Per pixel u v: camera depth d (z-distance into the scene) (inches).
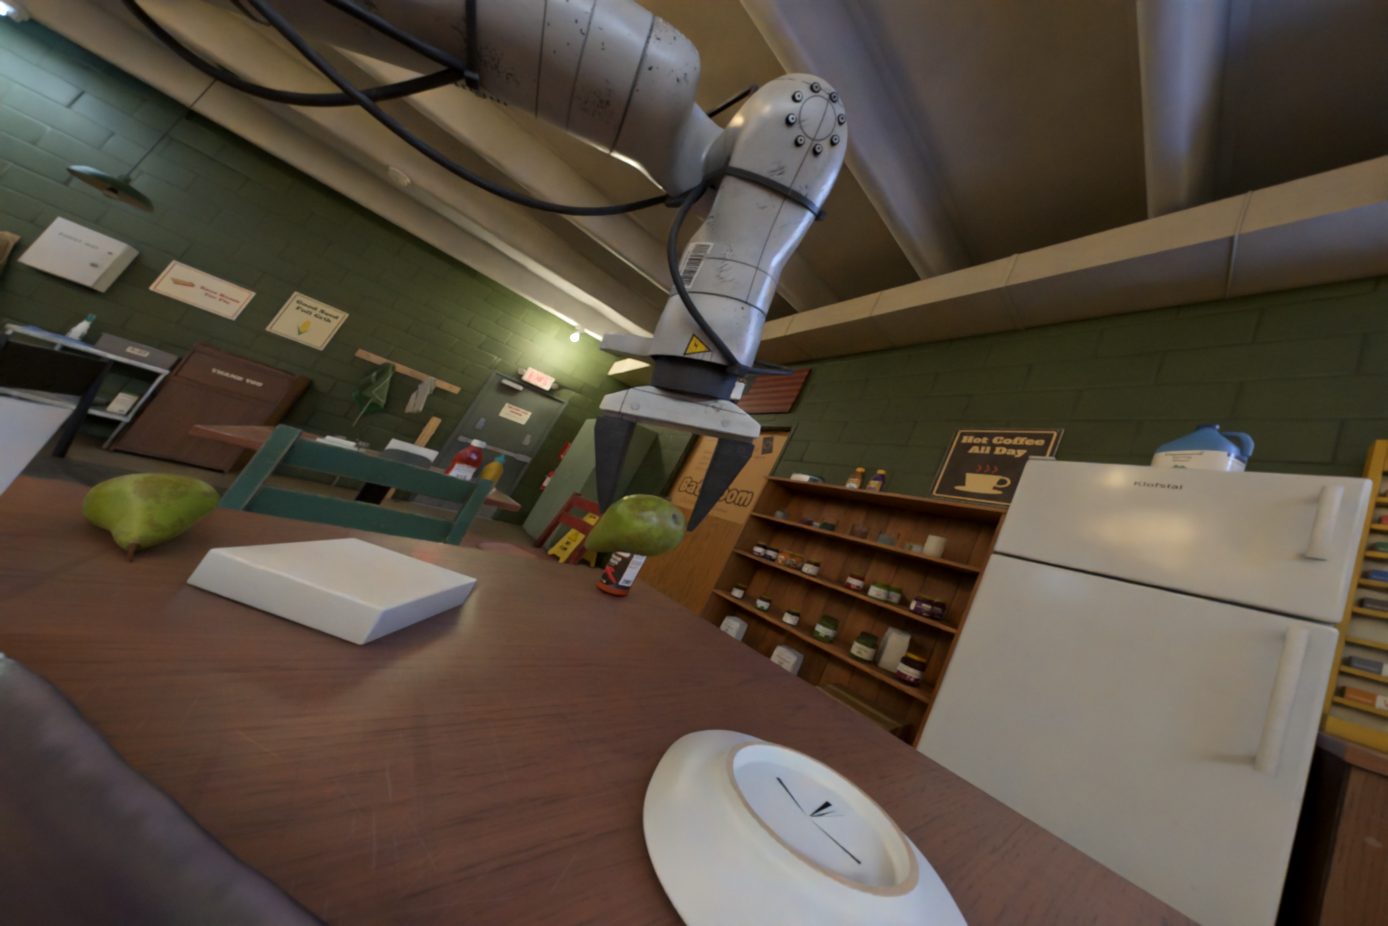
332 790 5.57
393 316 147.74
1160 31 42.35
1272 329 55.45
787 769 8.37
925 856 8.00
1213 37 45.50
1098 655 36.13
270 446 26.70
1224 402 55.29
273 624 9.04
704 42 63.85
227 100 106.46
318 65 6.40
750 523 92.13
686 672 13.57
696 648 16.38
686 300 9.20
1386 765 26.86
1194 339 60.71
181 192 115.27
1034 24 51.04
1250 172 59.09
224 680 6.96
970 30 53.34
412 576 12.00
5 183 99.52
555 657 11.69
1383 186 44.23
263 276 127.31
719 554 111.86
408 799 5.79
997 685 39.81
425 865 4.97
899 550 65.02
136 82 107.92
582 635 14.01
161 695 6.26
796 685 15.64
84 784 4.19
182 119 113.24
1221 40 46.91
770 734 11.05
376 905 4.41
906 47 57.01
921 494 78.07
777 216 9.22
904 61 58.61
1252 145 56.09
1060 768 34.53
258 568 9.60
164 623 7.95
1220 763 29.46
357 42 7.30
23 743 4.45
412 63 7.63
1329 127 52.09
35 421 8.32
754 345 10.45
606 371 199.66
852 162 66.11
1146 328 65.61
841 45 56.28
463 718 7.87
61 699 4.88
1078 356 70.59
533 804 6.36
